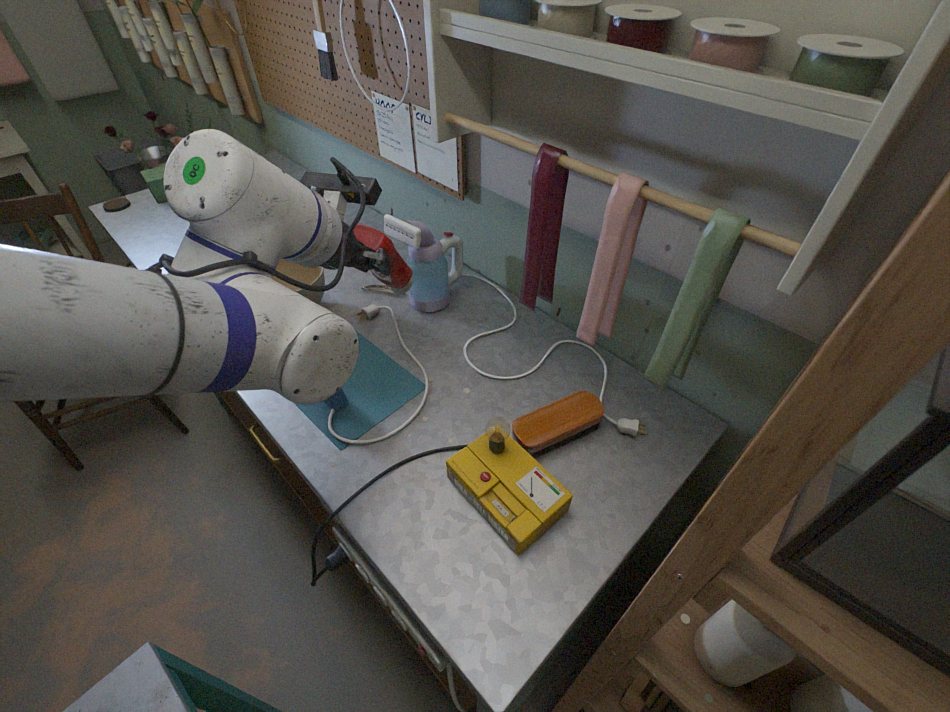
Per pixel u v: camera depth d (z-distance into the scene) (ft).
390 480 2.479
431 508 2.370
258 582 4.903
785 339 2.299
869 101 1.330
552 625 1.999
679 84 1.661
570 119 2.485
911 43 1.478
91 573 4.954
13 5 7.093
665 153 2.212
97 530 5.282
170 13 5.662
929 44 1.162
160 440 6.138
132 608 4.719
